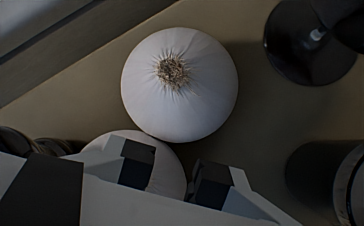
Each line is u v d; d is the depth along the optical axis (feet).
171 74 0.841
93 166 0.306
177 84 0.849
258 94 1.105
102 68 1.111
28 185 0.179
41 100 1.104
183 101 0.870
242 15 1.123
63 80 1.108
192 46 0.890
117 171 0.343
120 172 0.349
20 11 1.295
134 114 0.929
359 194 0.695
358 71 1.110
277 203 1.080
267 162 1.089
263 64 1.111
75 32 1.625
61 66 1.904
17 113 1.101
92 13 1.549
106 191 0.221
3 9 1.294
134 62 0.910
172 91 0.860
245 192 0.349
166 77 0.843
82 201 0.205
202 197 0.359
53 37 1.544
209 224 0.221
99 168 0.315
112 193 0.221
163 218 0.213
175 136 0.924
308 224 1.075
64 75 1.110
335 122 1.098
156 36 0.927
